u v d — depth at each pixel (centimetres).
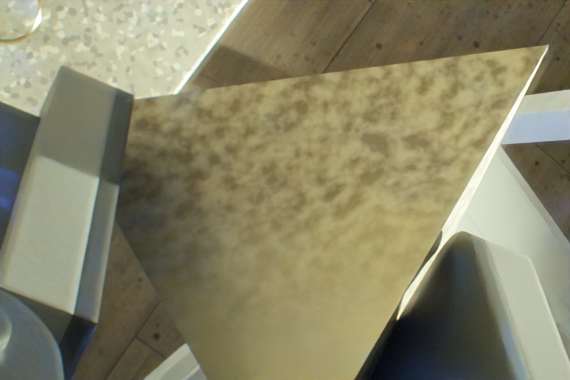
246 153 11.3
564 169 155.9
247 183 11.2
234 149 11.4
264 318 10.4
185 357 114.6
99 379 131.2
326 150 11.3
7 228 8.8
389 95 11.3
